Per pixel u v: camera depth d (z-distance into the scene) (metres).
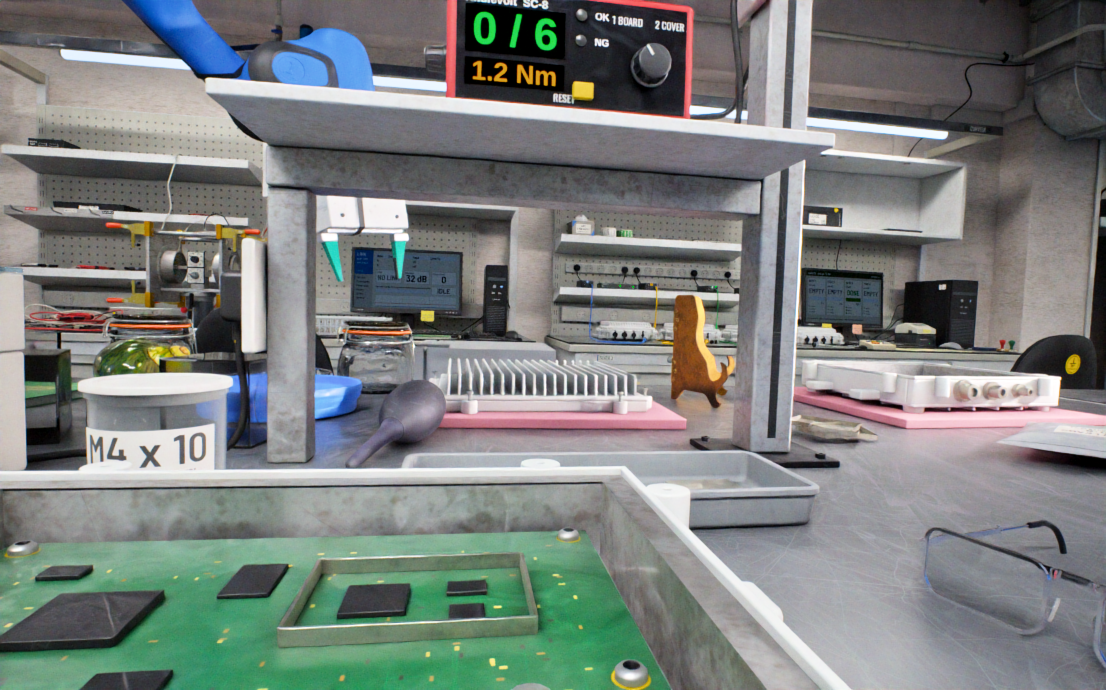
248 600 0.177
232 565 0.200
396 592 0.181
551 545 0.228
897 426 0.748
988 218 3.943
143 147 3.029
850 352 2.865
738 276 3.578
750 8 0.542
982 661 0.228
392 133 0.426
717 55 3.407
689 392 1.031
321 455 0.515
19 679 0.135
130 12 2.905
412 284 3.081
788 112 0.532
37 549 0.205
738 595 0.149
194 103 3.109
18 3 2.830
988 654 0.233
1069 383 2.326
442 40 3.153
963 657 0.231
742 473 0.466
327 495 0.235
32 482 0.223
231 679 0.139
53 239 2.988
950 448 0.627
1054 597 0.285
